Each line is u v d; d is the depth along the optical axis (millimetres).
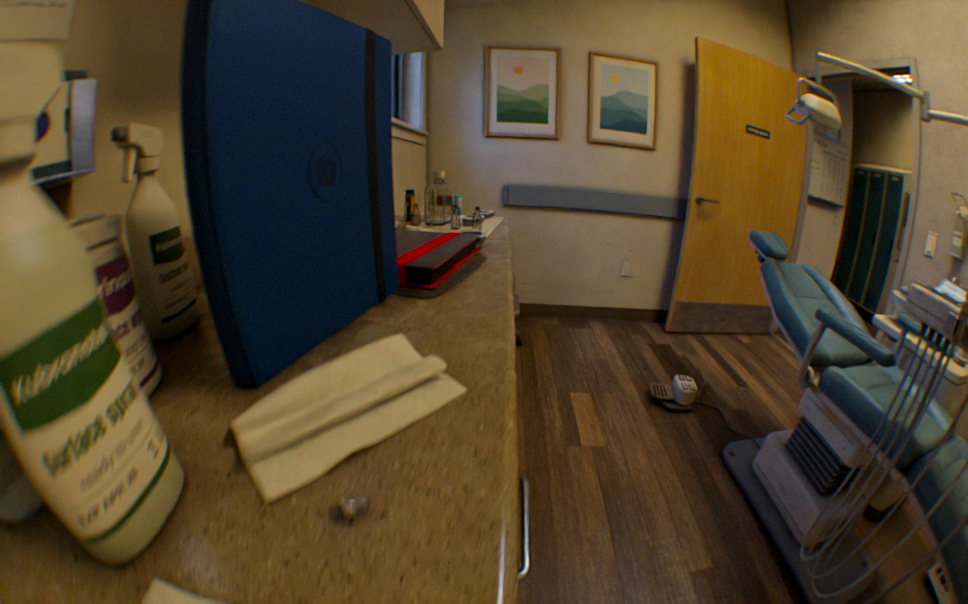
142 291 290
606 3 1703
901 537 457
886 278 2131
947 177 517
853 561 511
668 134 2012
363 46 307
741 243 2045
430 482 187
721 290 2193
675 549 860
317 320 328
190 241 470
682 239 2127
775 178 1828
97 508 83
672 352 2090
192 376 265
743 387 1667
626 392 1715
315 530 149
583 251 2401
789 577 614
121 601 71
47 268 72
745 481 1031
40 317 69
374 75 338
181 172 442
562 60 1913
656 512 1017
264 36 193
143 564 97
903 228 1867
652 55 1809
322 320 335
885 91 1728
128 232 267
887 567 399
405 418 237
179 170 437
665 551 862
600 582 800
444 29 1895
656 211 2205
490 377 292
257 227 241
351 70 302
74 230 144
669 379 1804
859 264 2581
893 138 1853
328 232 325
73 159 194
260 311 256
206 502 149
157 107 354
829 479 686
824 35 1130
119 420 110
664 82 1873
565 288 2520
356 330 369
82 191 256
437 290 480
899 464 360
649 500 1072
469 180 2292
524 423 1521
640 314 2531
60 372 78
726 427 1381
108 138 279
